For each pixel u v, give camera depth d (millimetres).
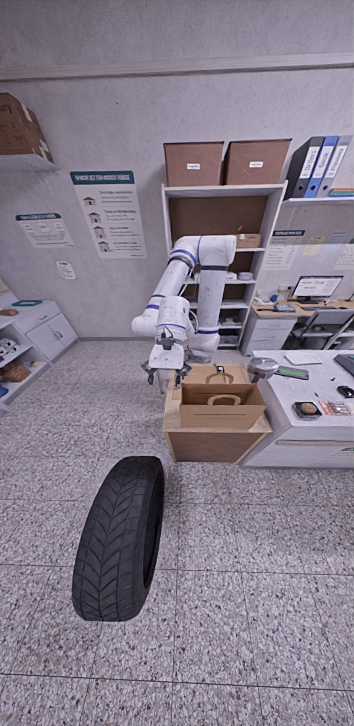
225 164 1252
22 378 1867
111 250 1812
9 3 925
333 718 589
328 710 599
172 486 1145
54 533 971
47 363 2192
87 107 1163
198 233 1681
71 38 992
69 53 1025
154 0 914
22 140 1125
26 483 1174
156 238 1725
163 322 542
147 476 762
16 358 2127
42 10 937
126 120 1200
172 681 642
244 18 944
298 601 778
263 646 694
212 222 1614
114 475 764
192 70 1048
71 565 875
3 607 778
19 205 1551
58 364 2288
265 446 812
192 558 887
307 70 1053
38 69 1053
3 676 655
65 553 909
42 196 1503
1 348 1748
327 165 1187
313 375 804
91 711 604
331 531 960
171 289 758
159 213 1578
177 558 888
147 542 903
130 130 1232
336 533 953
